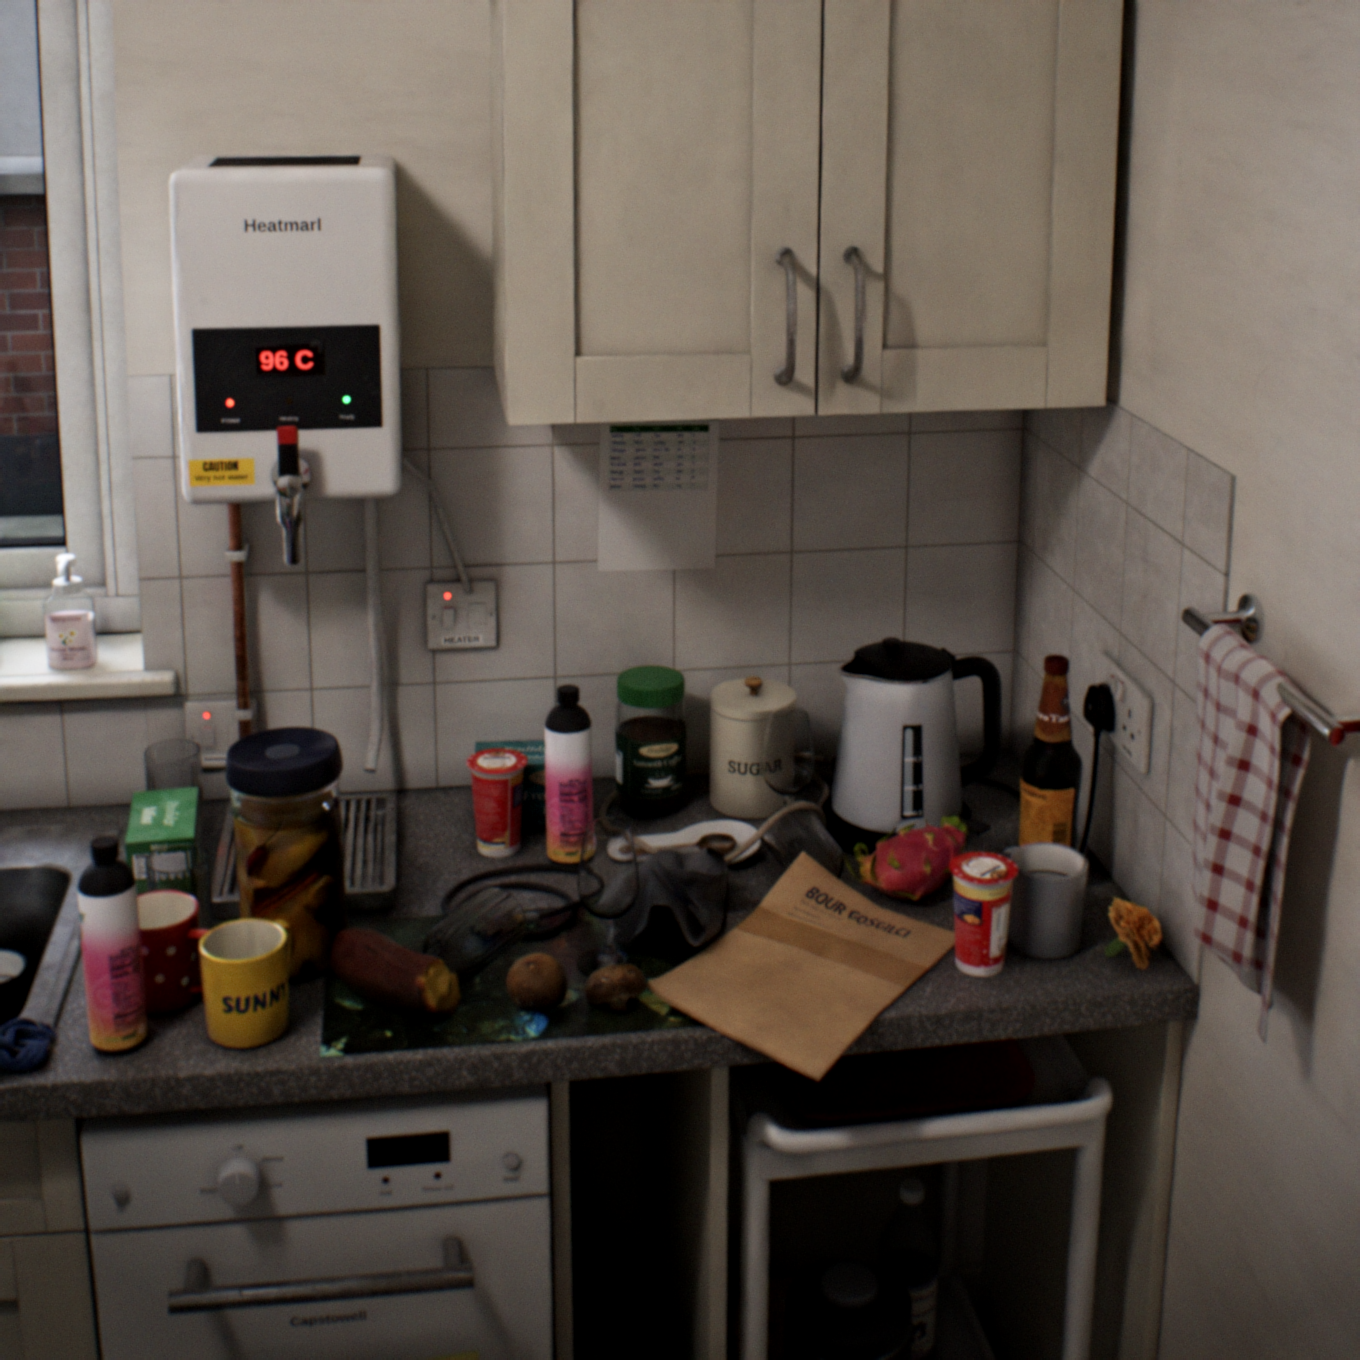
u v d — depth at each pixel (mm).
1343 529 1533
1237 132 1720
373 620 2185
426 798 2245
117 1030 1673
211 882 1969
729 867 2078
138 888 1940
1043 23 1934
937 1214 2487
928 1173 2506
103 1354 1708
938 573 2343
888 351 1958
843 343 1947
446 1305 1761
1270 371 1663
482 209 2166
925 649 2156
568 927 1937
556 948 1893
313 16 2093
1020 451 2334
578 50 1853
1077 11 1930
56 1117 1640
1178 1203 1889
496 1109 1730
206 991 1699
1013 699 2393
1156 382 1926
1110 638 2052
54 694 2145
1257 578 1696
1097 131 1957
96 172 2207
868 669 2195
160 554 2163
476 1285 1763
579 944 1902
